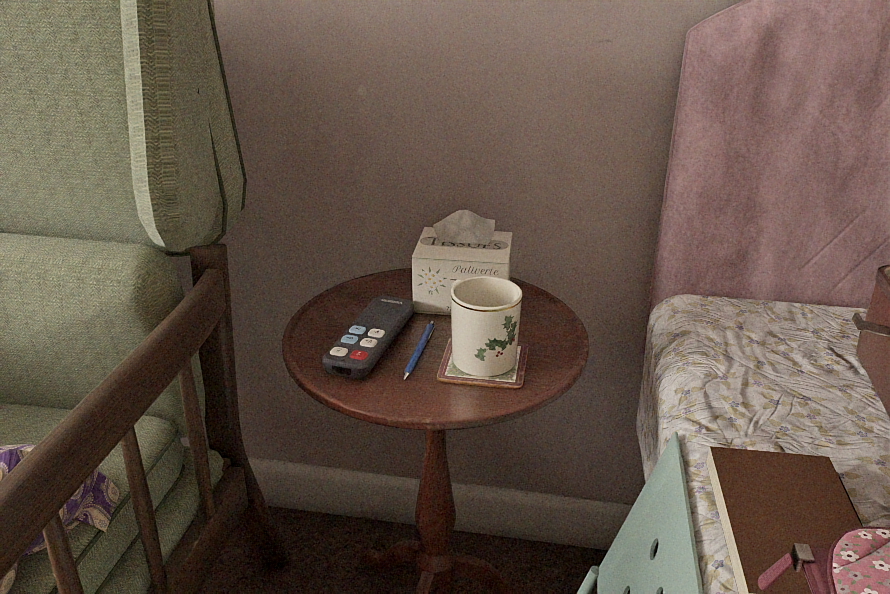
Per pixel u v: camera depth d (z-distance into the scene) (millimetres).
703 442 798
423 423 827
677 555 701
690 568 663
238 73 1143
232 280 1305
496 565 1371
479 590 1322
